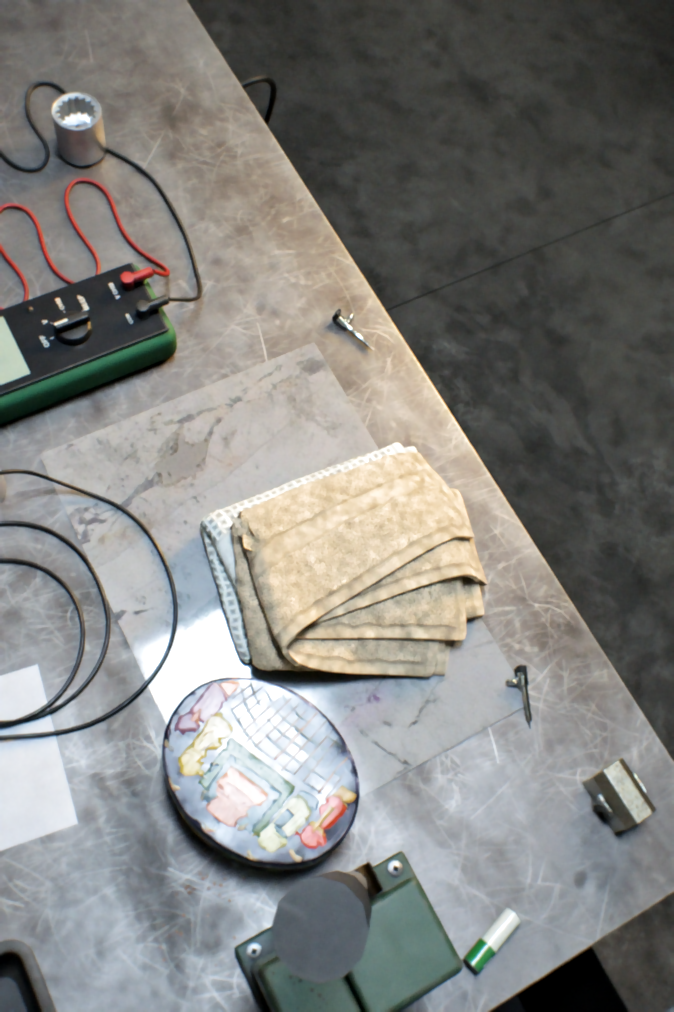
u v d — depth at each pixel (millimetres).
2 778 759
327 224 998
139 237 970
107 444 877
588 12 2451
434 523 825
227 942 729
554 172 2235
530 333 2057
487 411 1972
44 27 1066
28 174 987
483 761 800
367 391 926
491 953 731
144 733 783
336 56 2312
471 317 2057
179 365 918
